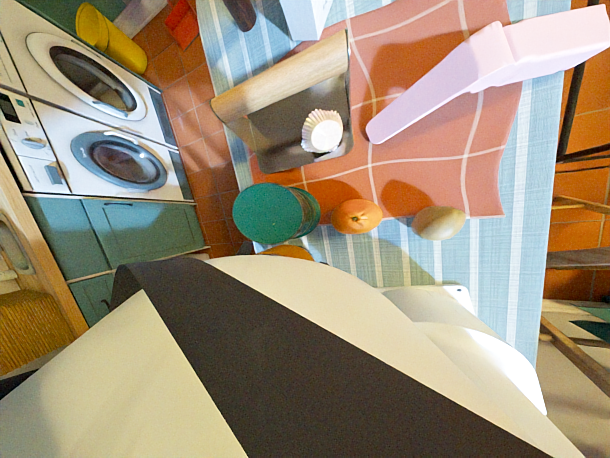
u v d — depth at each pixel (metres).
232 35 0.212
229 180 1.295
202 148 1.311
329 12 0.172
